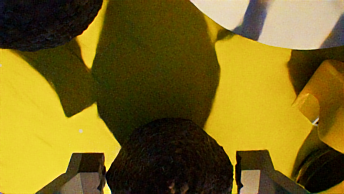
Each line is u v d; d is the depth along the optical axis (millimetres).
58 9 128
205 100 229
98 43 197
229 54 218
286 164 272
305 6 193
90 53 198
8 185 227
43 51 192
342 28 205
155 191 181
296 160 273
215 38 211
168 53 209
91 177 192
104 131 224
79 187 193
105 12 190
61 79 202
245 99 236
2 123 206
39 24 129
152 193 182
